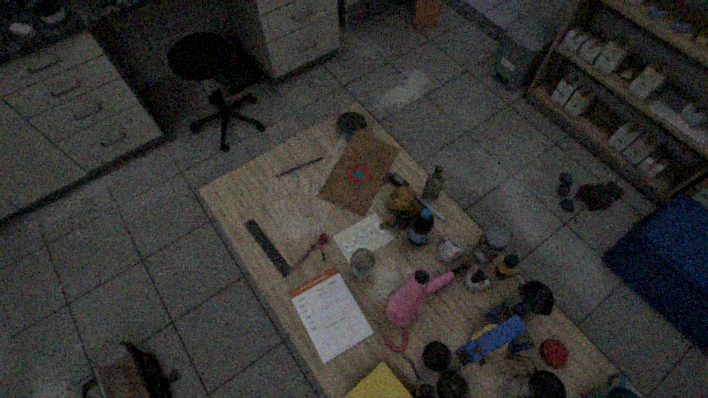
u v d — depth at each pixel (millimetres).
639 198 2158
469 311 989
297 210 1130
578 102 2204
